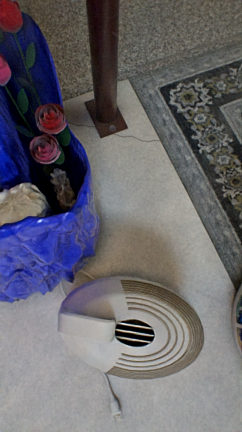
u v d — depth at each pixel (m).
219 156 0.936
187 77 1.015
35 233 0.376
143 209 0.888
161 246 0.859
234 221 0.881
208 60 1.036
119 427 0.735
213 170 0.923
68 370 0.770
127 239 0.863
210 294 0.824
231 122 0.970
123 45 1.049
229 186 0.910
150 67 1.020
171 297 0.565
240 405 0.750
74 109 0.977
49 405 0.747
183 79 1.013
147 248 0.857
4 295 0.696
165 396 0.755
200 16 1.090
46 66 0.596
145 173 0.918
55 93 0.671
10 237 0.352
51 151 0.425
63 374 0.767
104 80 0.757
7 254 0.453
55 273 0.626
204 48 1.046
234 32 1.072
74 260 0.603
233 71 1.025
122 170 0.920
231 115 0.977
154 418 0.741
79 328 0.481
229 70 1.025
